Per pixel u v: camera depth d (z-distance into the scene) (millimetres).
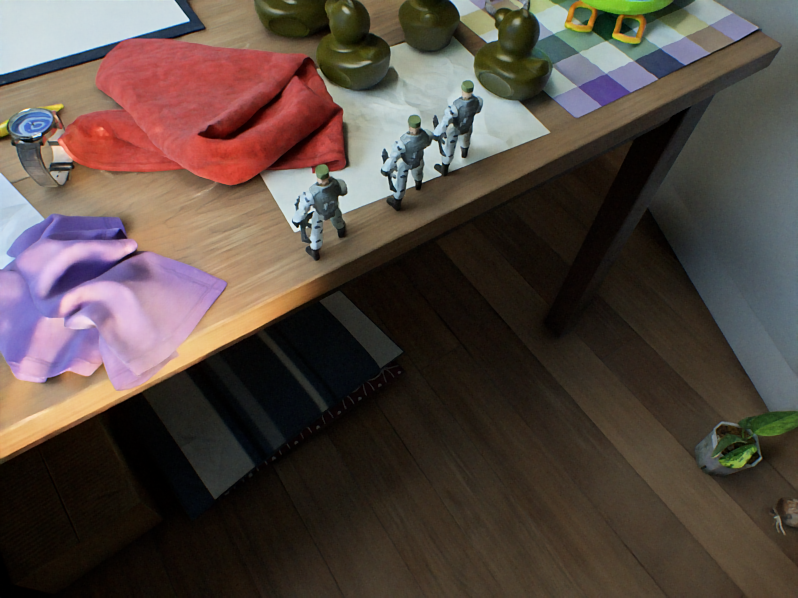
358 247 517
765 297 1184
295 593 1001
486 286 1375
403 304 1338
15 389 431
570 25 700
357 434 1161
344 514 1075
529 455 1150
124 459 1029
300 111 551
